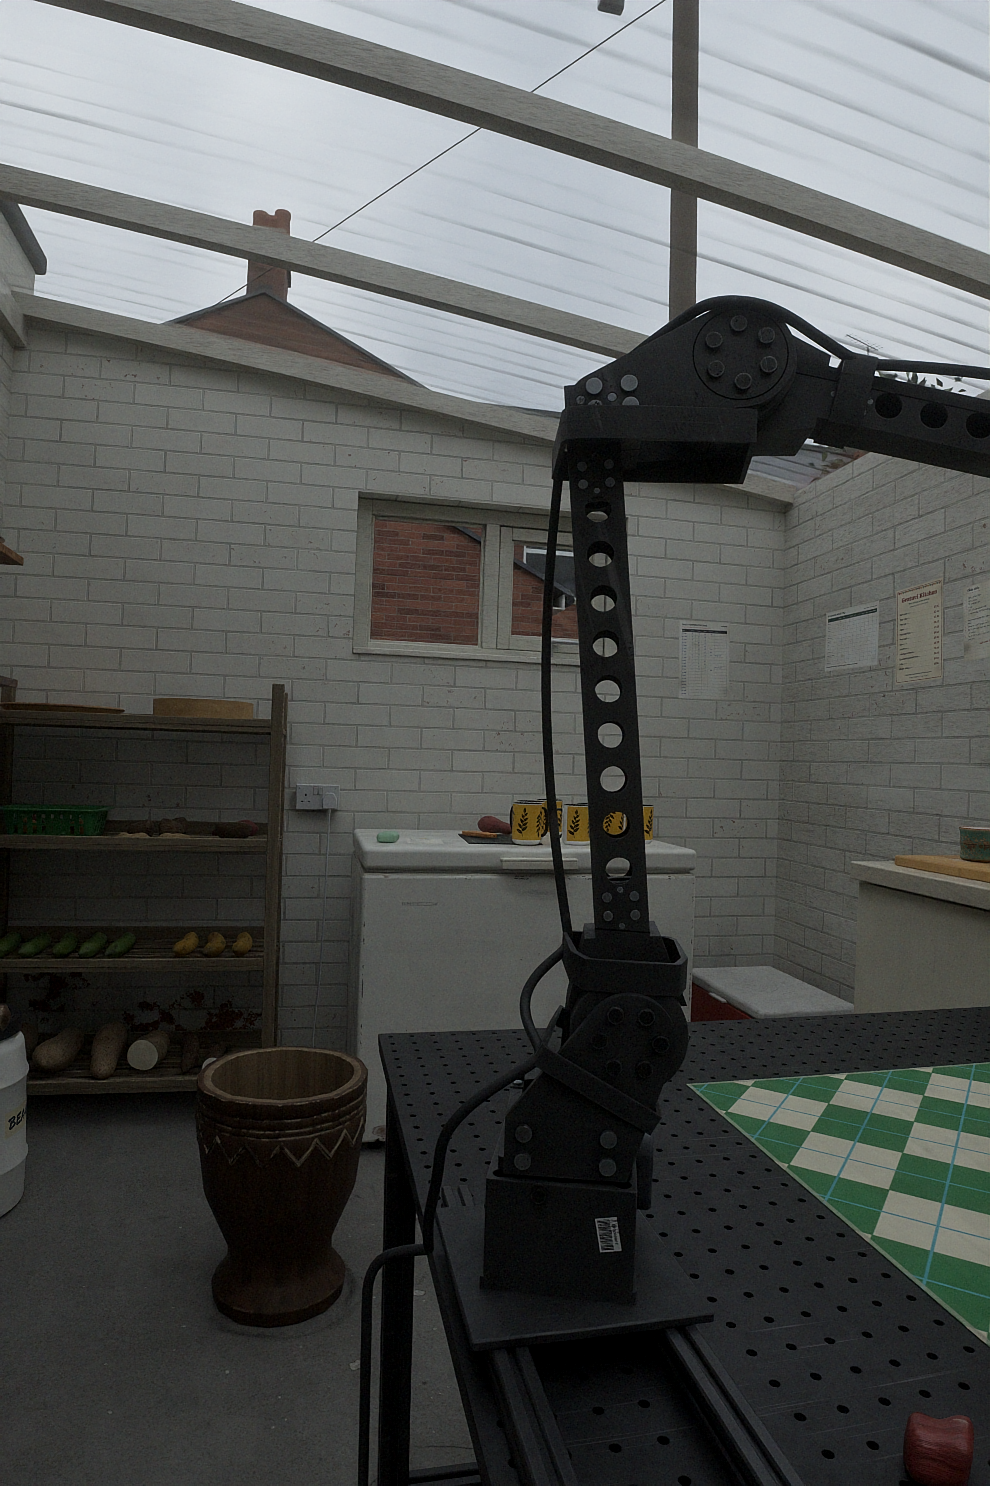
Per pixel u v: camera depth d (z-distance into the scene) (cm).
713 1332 48.6
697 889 322.4
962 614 236.7
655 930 51.6
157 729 256.5
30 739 273.8
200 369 285.8
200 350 279.9
